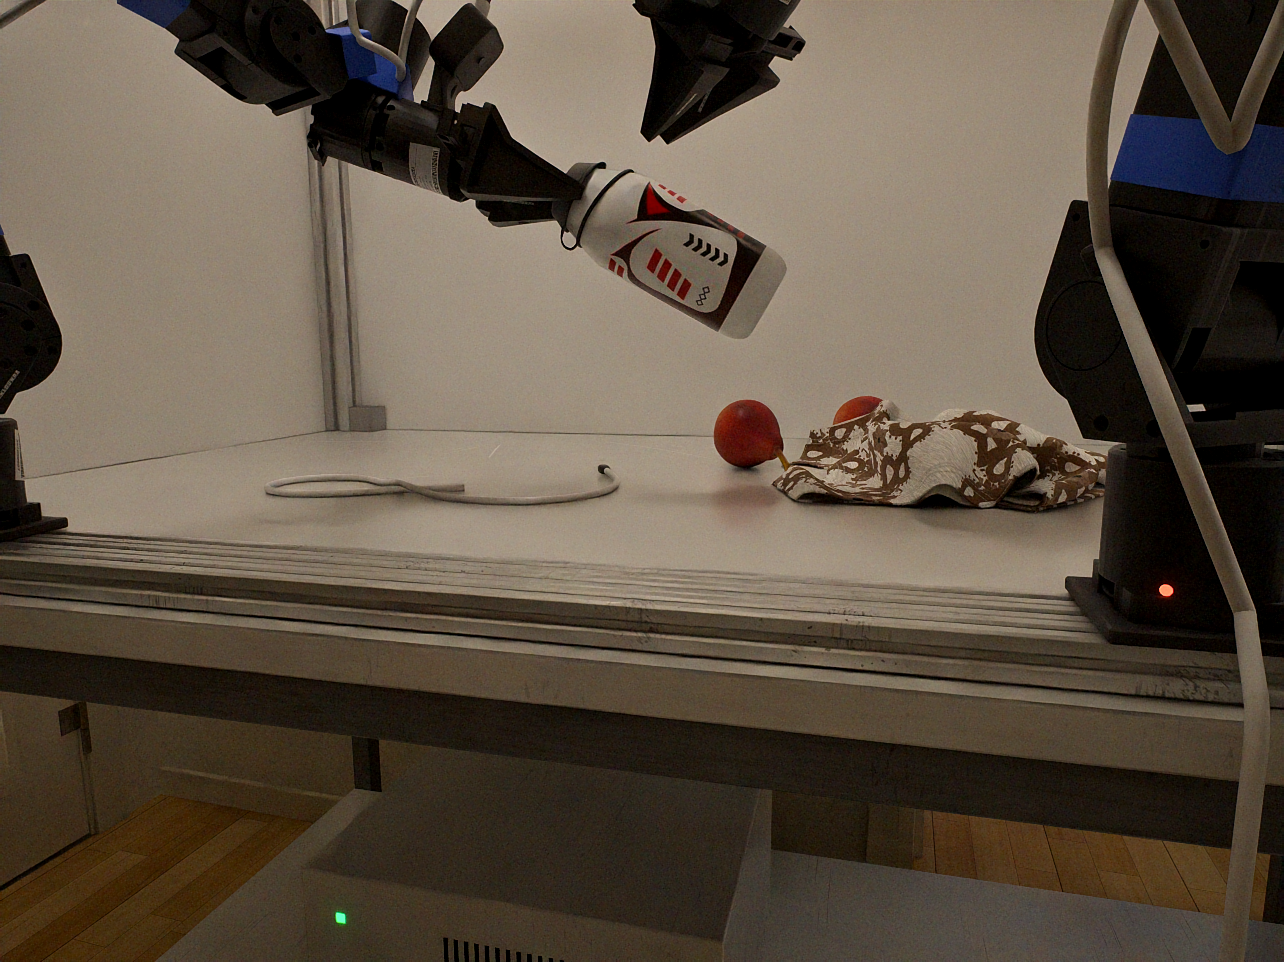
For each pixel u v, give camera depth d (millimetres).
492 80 1148
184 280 989
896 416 859
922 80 1012
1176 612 292
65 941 1328
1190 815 297
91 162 866
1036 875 1476
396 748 1582
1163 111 284
